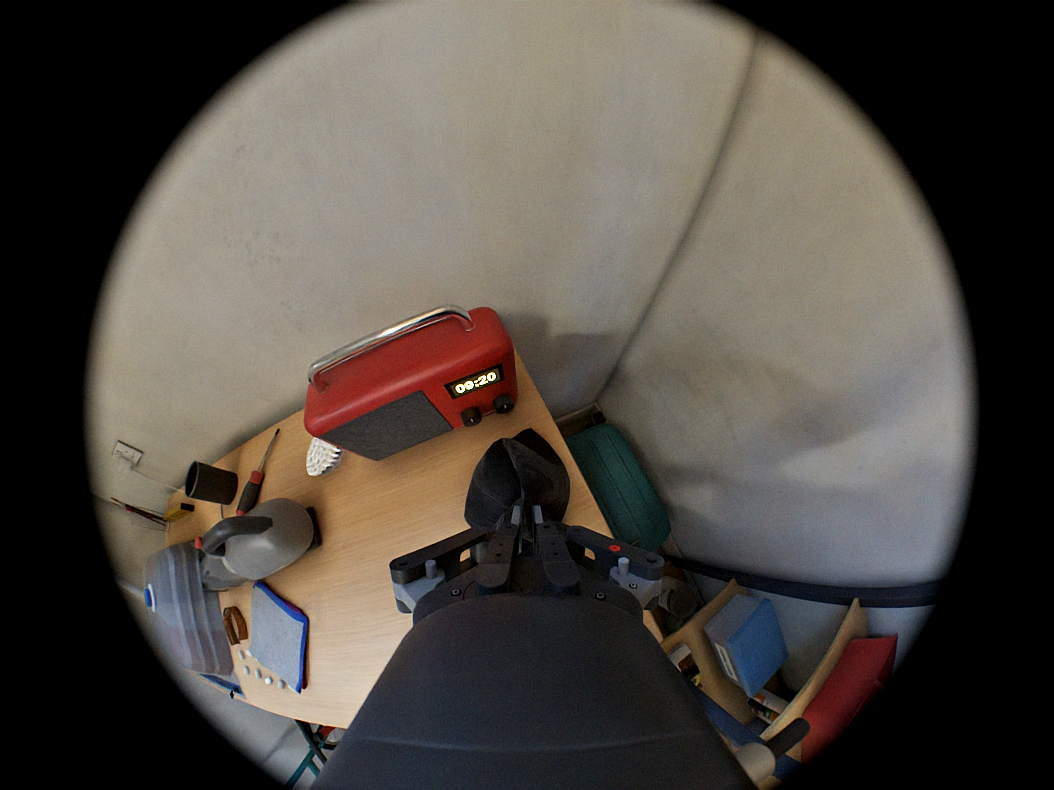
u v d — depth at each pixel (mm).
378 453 251
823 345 208
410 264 260
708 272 379
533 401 346
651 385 737
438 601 56
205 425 208
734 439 470
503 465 219
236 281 127
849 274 121
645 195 277
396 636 184
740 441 452
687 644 396
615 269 425
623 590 62
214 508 211
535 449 298
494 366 217
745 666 244
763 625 293
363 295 260
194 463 167
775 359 311
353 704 115
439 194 196
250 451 284
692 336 501
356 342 157
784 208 167
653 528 786
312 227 150
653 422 797
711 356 467
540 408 341
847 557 168
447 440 314
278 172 79
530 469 178
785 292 243
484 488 223
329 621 177
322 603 188
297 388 313
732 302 358
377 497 270
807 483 284
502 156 180
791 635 260
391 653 171
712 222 307
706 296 413
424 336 204
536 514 143
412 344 200
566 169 216
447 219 229
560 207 268
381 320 311
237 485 245
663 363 643
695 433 606
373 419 193
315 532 227
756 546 435
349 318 276
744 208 232
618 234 344
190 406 162
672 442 725
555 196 250
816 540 253
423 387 196
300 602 180
